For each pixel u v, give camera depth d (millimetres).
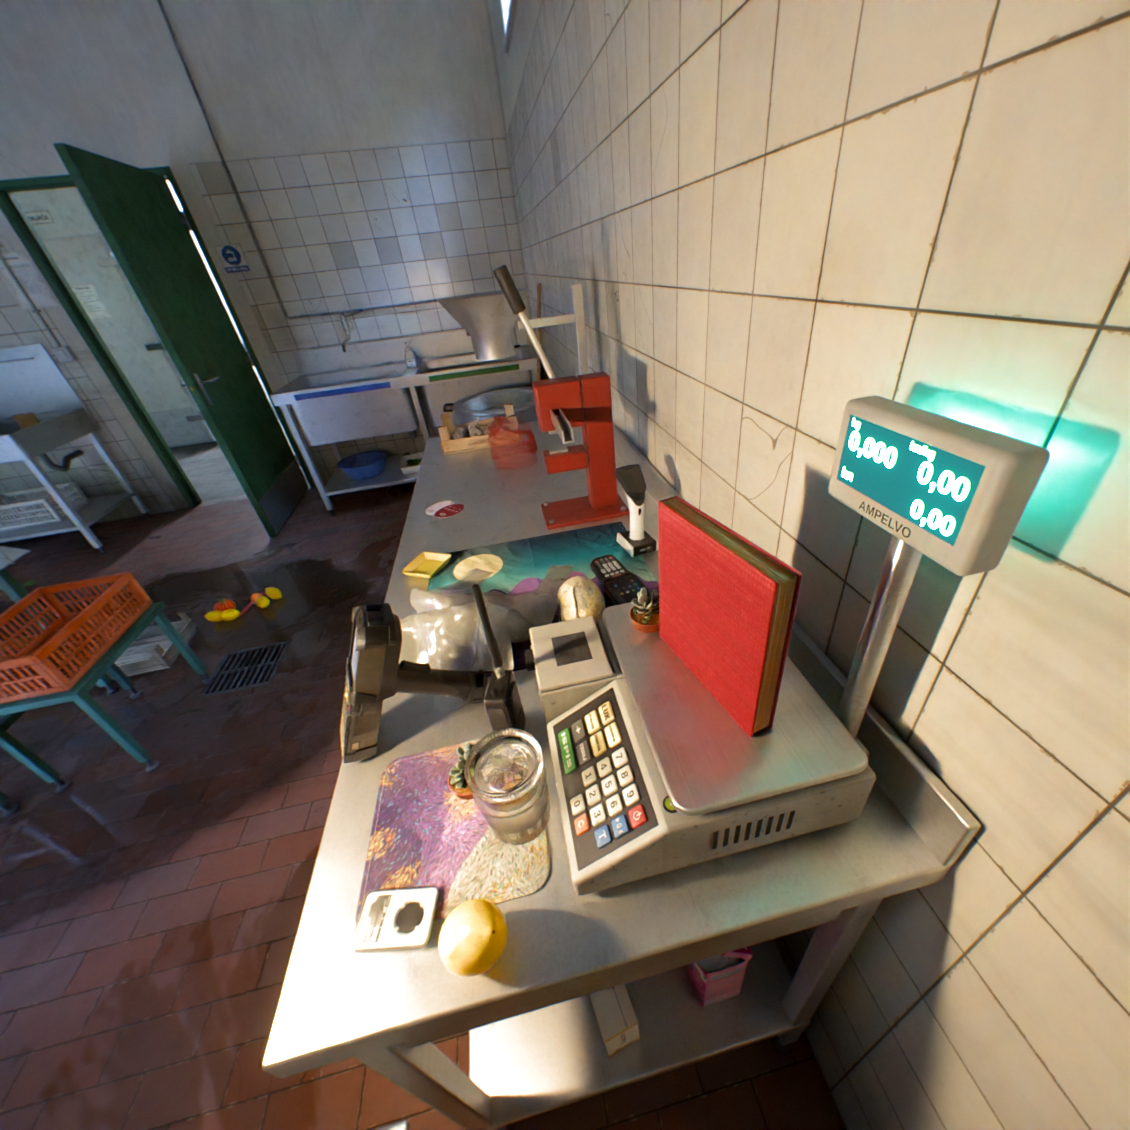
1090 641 336
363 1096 990
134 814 1591
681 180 808
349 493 3829
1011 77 318
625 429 1506
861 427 409
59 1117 1007
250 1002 1139
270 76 2718
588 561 1054
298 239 3122
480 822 580
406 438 3939
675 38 737
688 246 830
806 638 681
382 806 610
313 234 3124
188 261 2900
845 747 489
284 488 3528
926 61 370
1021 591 377
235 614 2476
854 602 579
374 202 3099
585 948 467
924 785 498
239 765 1716
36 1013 1161
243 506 3813
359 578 2718
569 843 509
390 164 3016
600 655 652
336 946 488
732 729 520
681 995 927
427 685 674
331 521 3409
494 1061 875
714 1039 872
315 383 3474
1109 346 295
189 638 2372
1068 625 348
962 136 355
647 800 488
